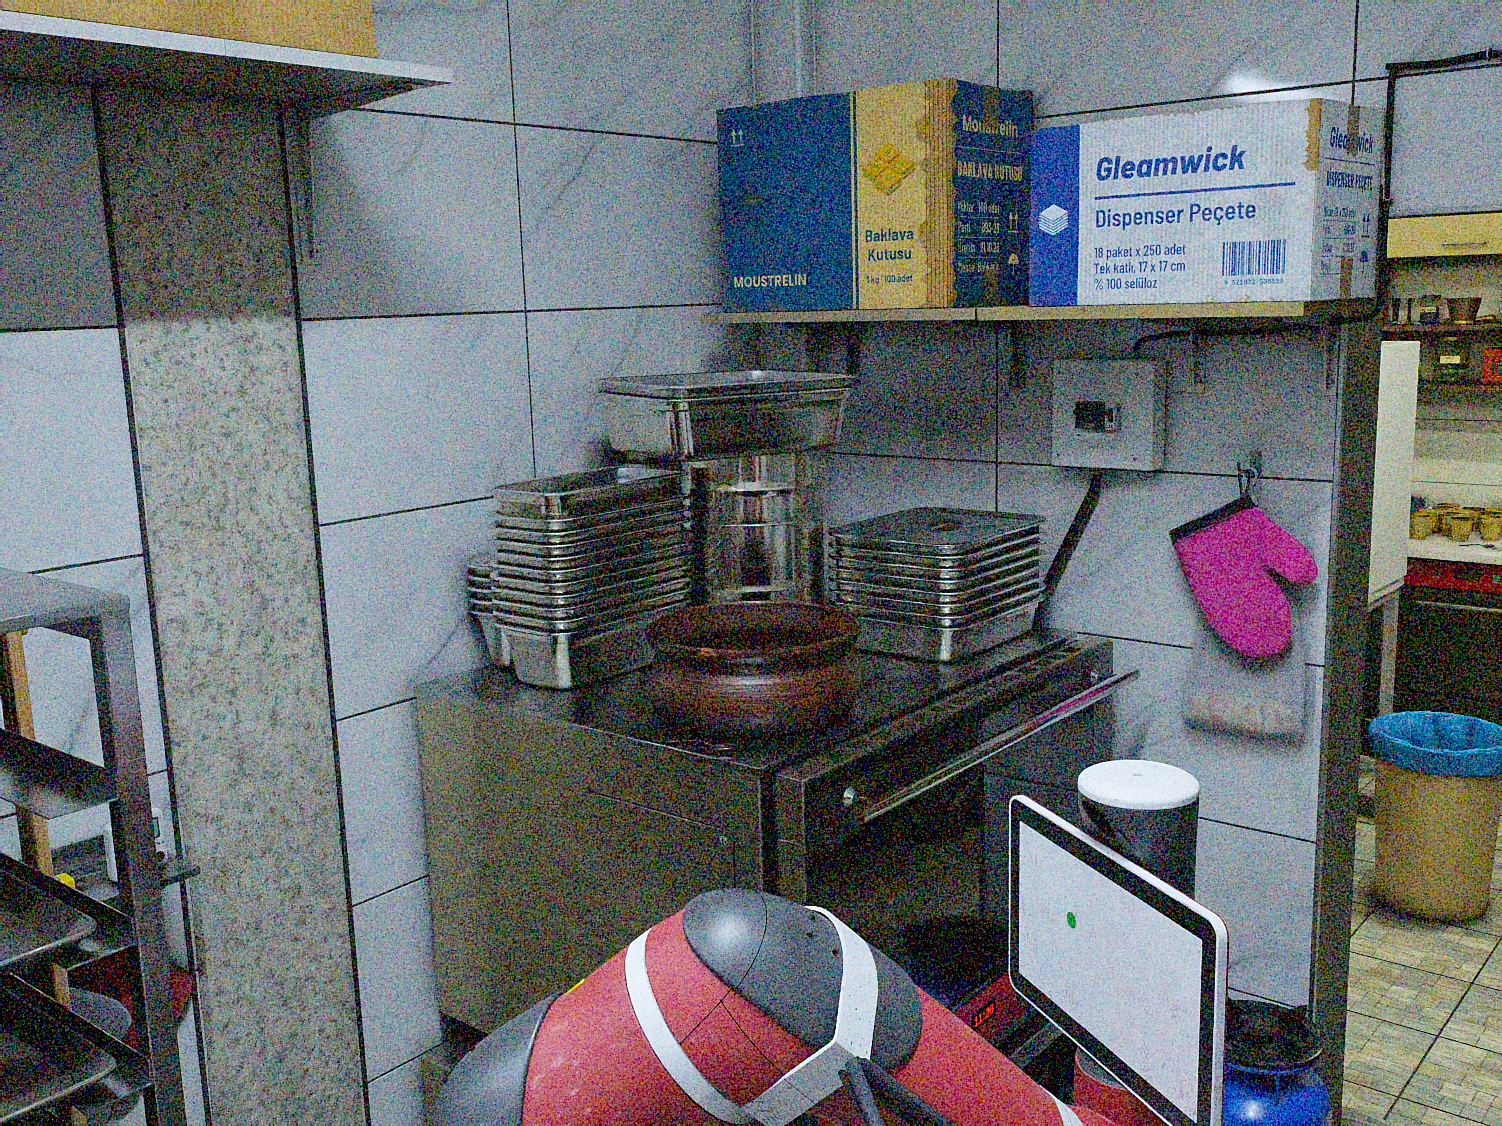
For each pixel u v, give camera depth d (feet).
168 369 6.171
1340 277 6.500
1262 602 7.439
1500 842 15.180
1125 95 7.658
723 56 8.771
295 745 6.813
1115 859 3.192
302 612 6.784
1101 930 3.278
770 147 7.993
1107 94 7.721
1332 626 7.429
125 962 6.232
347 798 7.137
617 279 8.249
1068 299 7.000
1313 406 7.294
